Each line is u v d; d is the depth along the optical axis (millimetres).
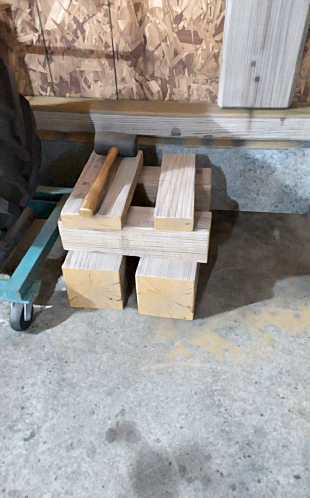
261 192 1358
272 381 923
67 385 926
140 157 1154
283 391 905
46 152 1373
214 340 1006
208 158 1306
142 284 1000
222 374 936
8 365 971
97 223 961
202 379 928
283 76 1189
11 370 961
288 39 1134
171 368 950
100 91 1344
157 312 1054
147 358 971
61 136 1350
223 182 1352
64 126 1348
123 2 1186
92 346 1001
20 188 989
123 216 968
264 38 1139
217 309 1080
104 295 1055
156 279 981
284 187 1336
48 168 1412
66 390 917
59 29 1251
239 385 916
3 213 981
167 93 1318
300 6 1089
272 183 1332
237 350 984
